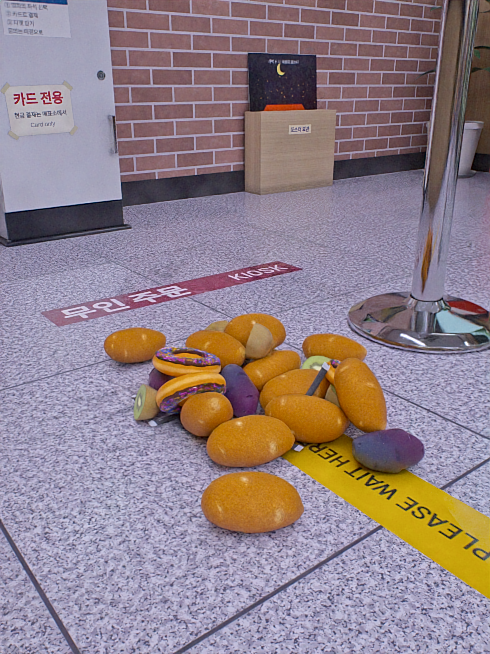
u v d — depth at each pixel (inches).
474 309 49.55
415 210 96.41
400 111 133.90
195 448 33.23
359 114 126.52
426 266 47.39
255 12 104.23
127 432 34.78
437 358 44.13
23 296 57.30
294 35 110.60
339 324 50.45
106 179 80.70
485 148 137.55
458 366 42.87
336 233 81.50
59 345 46.46
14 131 71.84
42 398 38.58
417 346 44.74
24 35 69.45
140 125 97.51
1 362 43.62
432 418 36.18
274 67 109.63
